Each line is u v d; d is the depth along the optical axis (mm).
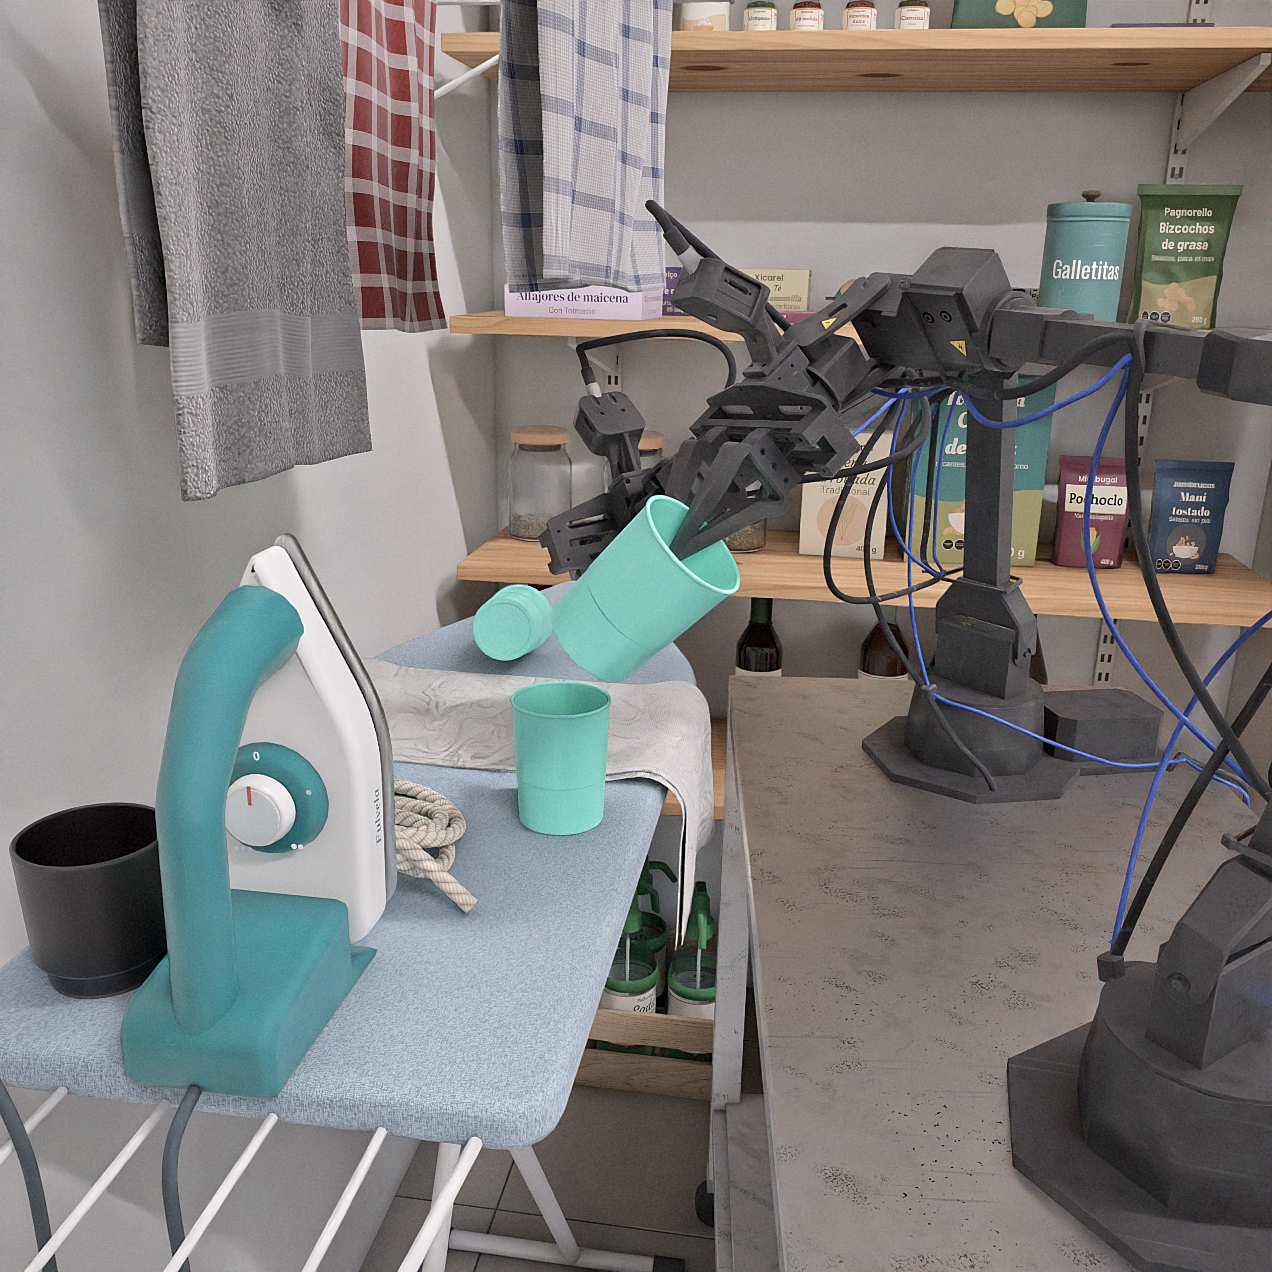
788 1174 644
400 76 929
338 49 799
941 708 1139
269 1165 1271
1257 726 1777
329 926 654
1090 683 1937
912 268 1790
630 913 1885
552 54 615
